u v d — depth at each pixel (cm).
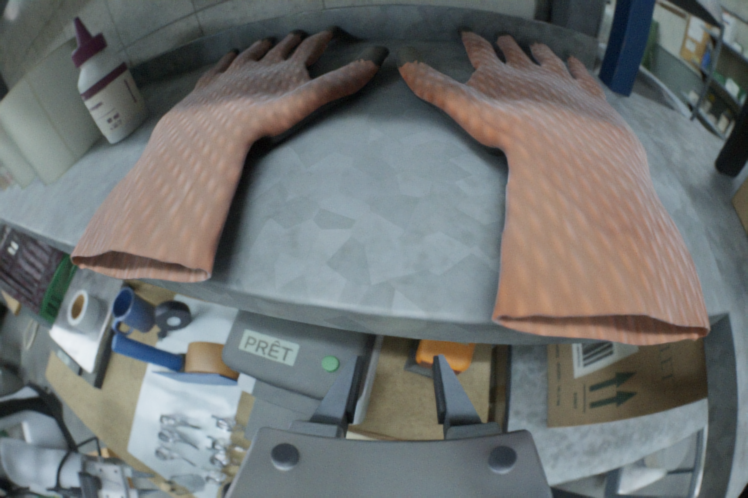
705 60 67.9
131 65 27.7
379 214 8.8
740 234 7.1
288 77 12.9
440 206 8.7
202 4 21.5
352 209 9.0
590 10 12.4
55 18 16.8
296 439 5.2
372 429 40.0
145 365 48.1
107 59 11.9
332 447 5.0
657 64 145.8
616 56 15.3
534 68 12.3
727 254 6.9
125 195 8.1
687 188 10.3
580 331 5.2
